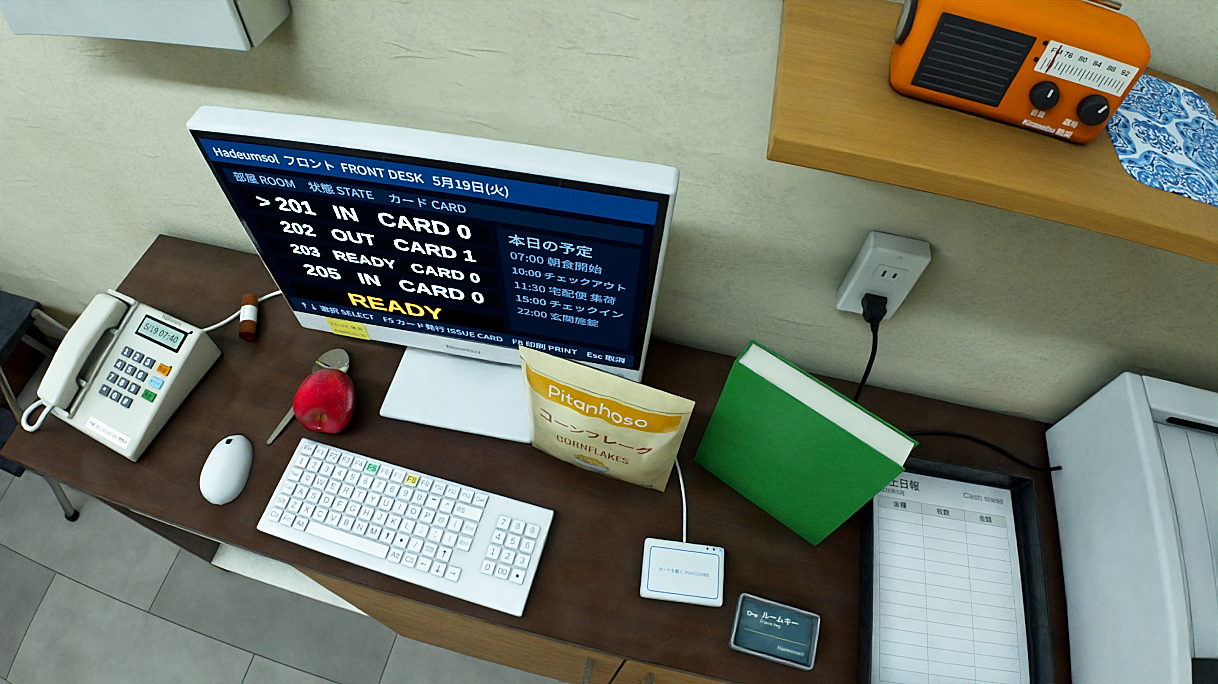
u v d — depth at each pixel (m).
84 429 0.819
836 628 0.739
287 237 0.704
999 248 0.683
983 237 0.676
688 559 0.767
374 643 1.365
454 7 0.602
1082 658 0.684
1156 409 0.715
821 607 0.753
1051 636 0.732
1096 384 0.825
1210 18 0.423
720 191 0.716
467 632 0.905
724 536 0.801
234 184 0.643
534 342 0.794
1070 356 0.794
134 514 1.100
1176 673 0.533
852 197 0.679
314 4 0.630
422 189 0.601
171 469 0.820
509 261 0.668
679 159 0.693
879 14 0.485
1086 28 0.341
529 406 0.742
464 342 0.830
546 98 0.667
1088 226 0.379
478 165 0.566
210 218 1.004
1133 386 0.727
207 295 0.989
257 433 0.857
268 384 0.902
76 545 1.438
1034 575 0.757
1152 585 0.607
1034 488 0.806
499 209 0.605
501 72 0.653
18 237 1.244
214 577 1.424
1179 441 0.717
